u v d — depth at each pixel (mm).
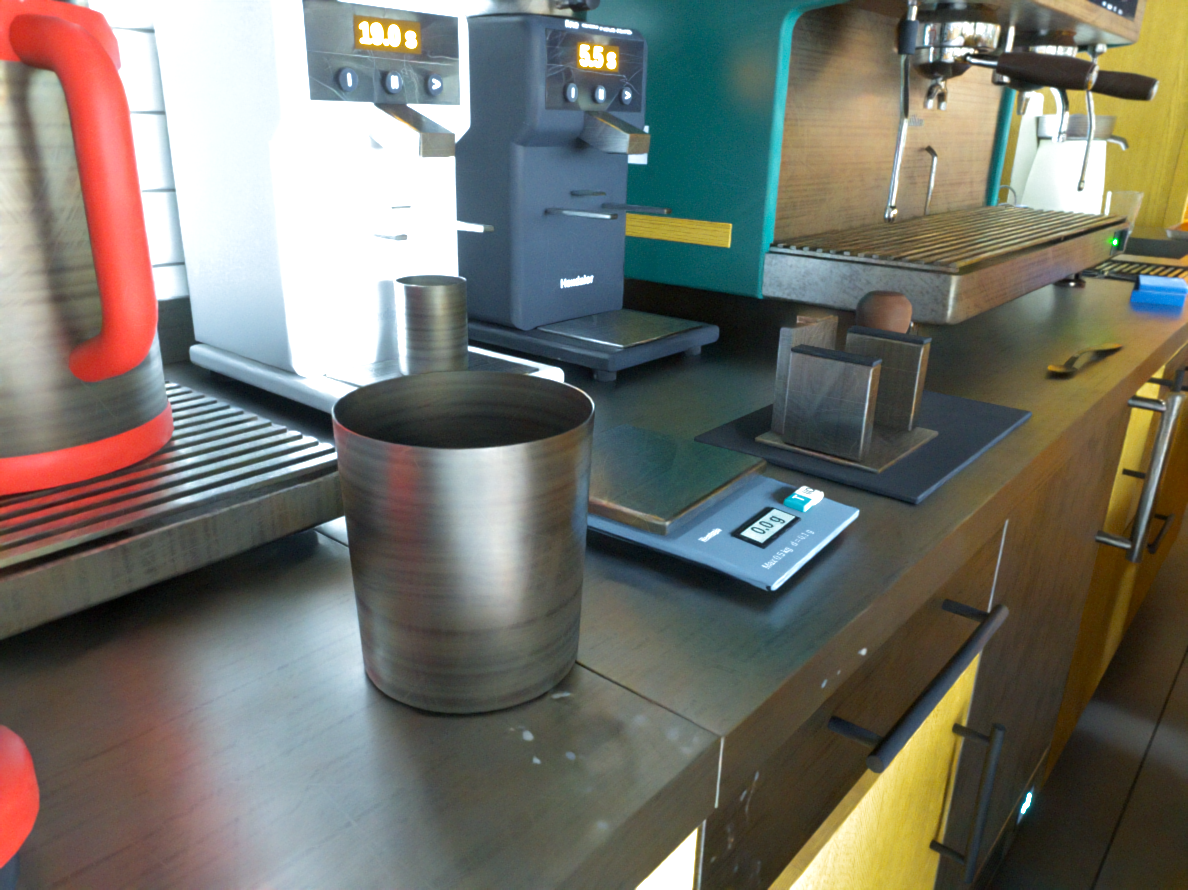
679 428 694
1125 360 934
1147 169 2304
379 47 649
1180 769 1682
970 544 566
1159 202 2305
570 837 295
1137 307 1222
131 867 280
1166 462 1178
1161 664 2014
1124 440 1247
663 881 432
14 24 378
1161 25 2212
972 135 1334
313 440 516
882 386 674
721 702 366
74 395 436
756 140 900
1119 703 1872
